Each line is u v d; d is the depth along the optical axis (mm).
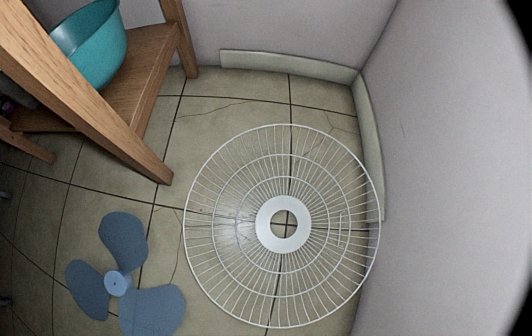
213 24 439
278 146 475
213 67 589
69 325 394
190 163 496
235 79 560
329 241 384
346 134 454
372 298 274
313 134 470
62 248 477
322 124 474
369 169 393
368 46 347
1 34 64
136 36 380
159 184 492
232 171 473
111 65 270
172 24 372
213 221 444
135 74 331
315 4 306
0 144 736
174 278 414
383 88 333
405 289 188
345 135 454
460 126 114
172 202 472
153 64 331
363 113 427
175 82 592
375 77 362
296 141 471
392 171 309
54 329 390
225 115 524
